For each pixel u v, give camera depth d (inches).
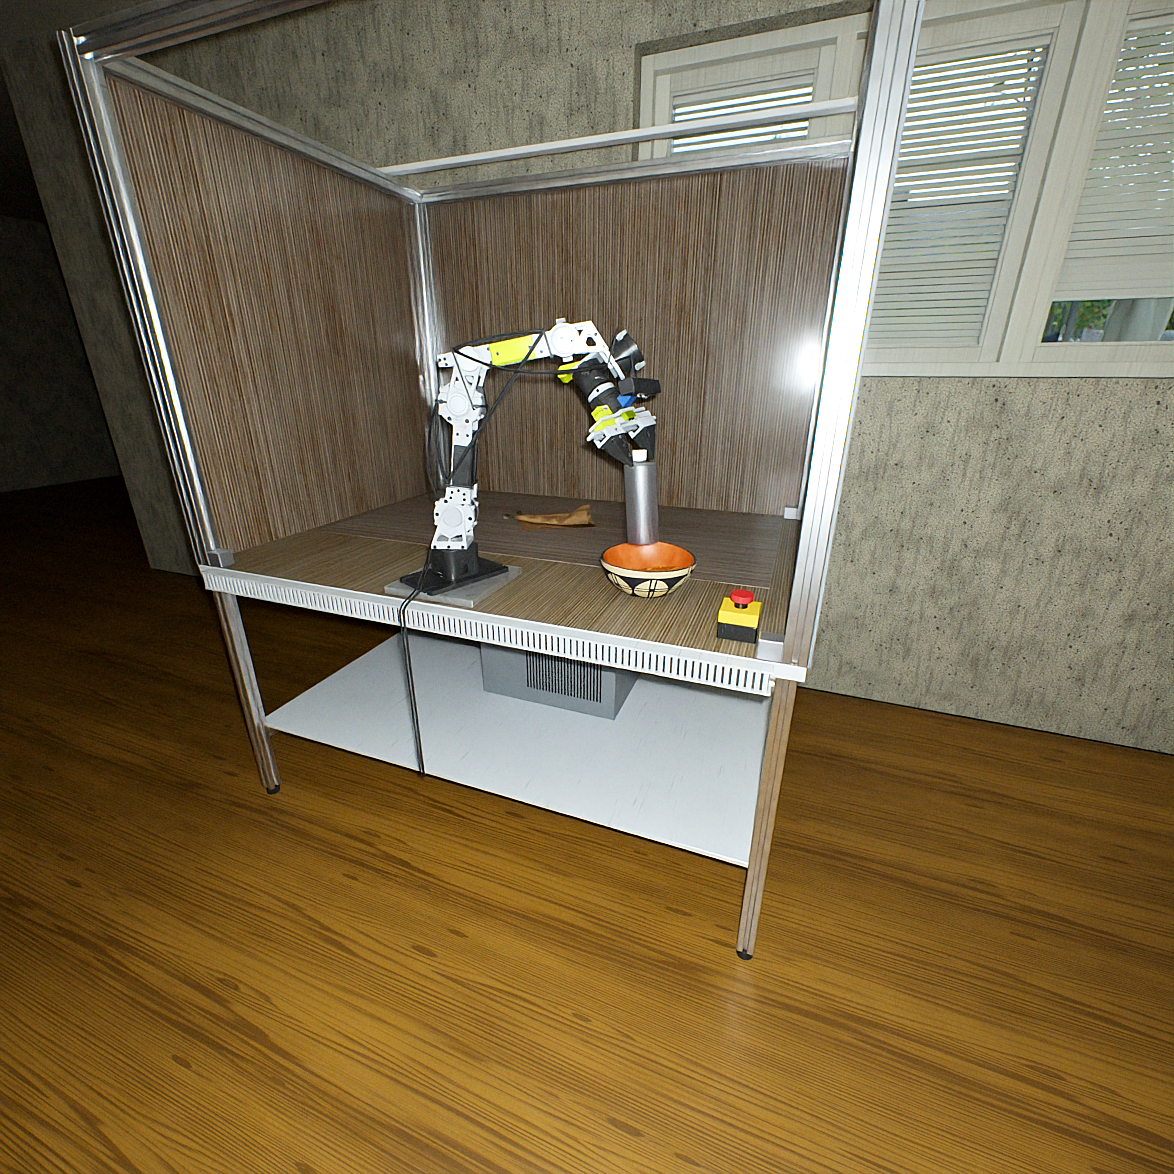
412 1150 34.94
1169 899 51.64
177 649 97.48
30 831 59.02
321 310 63.51
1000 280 65.25
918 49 61.25
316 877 53.73
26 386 224.34
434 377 82.35
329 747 72.24
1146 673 69.33
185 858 55.80
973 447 67.92
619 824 48.27
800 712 79.81
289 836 58.45
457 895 51.91
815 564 33.01
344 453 69.52
